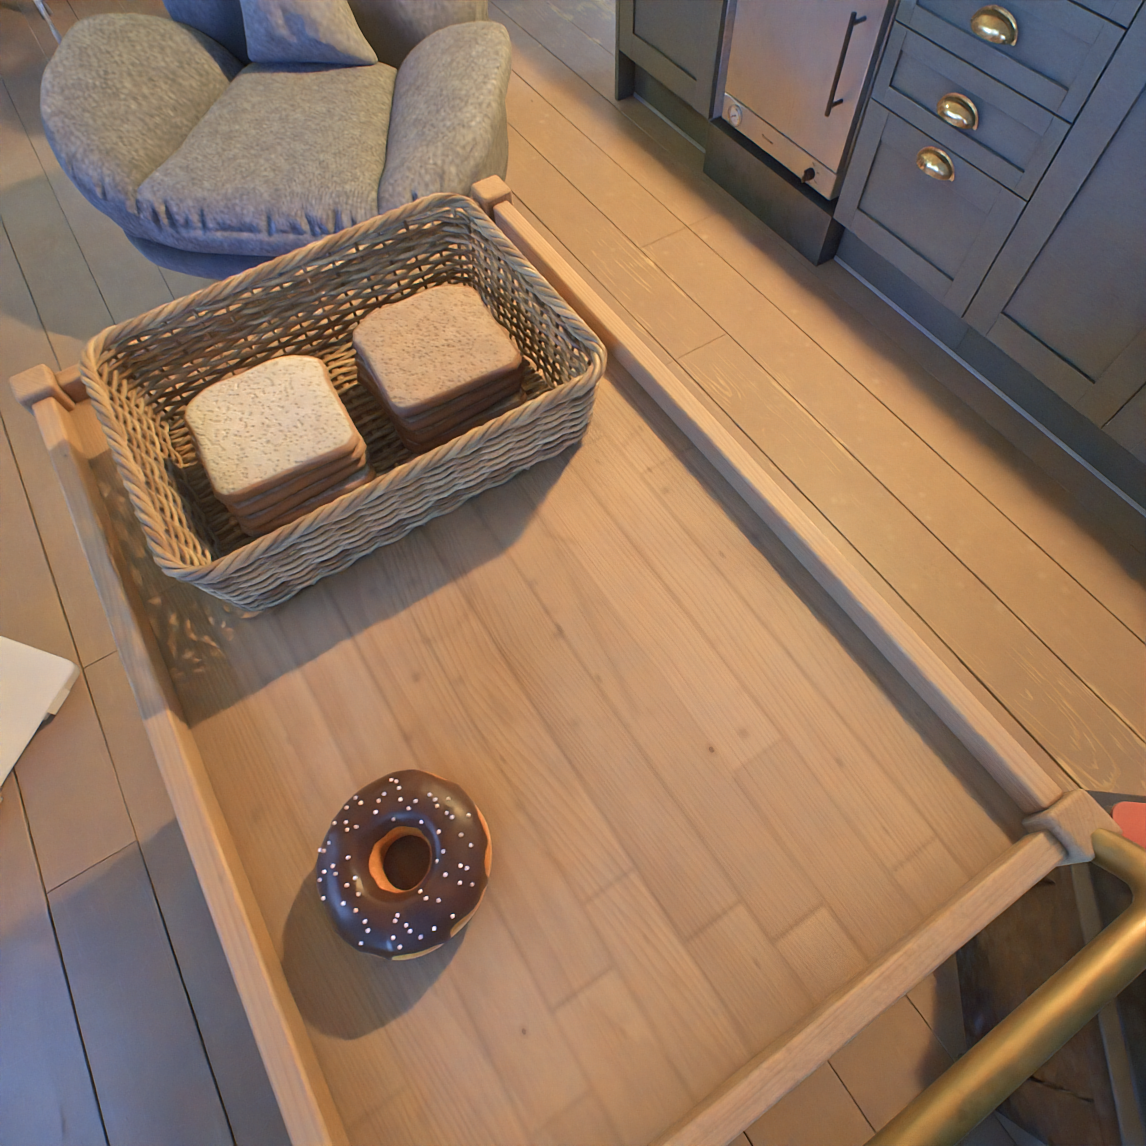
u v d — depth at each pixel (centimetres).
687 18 184.9
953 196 146.7
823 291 185.6
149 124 157.3
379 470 56.1
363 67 167.8
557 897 42.2
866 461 160.4
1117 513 152.4
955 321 168.3
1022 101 125.7
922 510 154.1
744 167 193.8
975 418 165.2
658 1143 35.6
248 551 43.3
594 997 39.8
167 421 59.0
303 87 164.0
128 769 133.2
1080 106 118.4
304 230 150.3
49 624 147.6
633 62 220.3
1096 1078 73.4
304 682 48.8
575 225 200.4
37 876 125.0
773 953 40.5
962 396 168.3
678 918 41.5
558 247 196.4
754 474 52.9
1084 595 143.9
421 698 48.1
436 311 56.1
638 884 42.4
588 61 239.2
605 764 45.7
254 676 49.1
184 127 162.1
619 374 60.7
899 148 150.9
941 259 156.7
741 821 43.8
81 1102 109.7
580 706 47.5
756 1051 38.4
